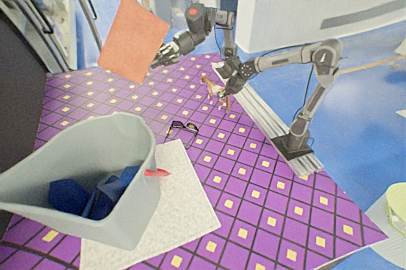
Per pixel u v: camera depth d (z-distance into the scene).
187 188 0.853
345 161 1.937
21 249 0.715
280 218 0.786
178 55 0.764
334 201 0.839
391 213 1.264
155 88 1.329
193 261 0.684
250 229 0.756
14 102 0.967
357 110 2.441
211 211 0.791
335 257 0.706
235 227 0.759
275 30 3.306
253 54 3.334
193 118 1.149
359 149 2.040
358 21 3.805
